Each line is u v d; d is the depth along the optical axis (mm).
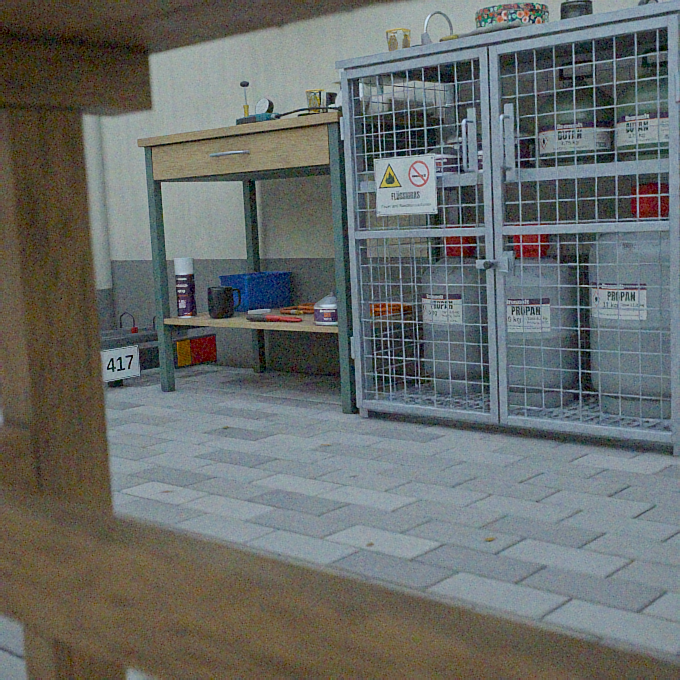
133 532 625
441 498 2052
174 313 4232
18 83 906
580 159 2582
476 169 2530
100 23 872
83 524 647
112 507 1008
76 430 973
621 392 2486
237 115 3842
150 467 2433
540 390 2645
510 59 2888
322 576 532
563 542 1748
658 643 1333
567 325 2638
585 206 2947
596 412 2568
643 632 1370
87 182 970
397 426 2760
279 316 3171
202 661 566
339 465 2362
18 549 683
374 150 2981
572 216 2978
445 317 2888
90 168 4378
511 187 3054
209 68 3910
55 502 702
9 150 912
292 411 3044
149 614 593
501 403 2567
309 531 1879
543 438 2534
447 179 2628
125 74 990
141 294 4361
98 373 989
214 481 2272
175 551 585
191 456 2534
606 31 2262
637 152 2256
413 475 2237
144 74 1007
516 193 3092
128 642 611
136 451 2613
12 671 1347
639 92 2395
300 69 3605
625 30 2233
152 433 2825
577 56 2843
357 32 3417
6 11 806
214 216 3996
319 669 505
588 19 2283
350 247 2832
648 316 2422
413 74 2977
